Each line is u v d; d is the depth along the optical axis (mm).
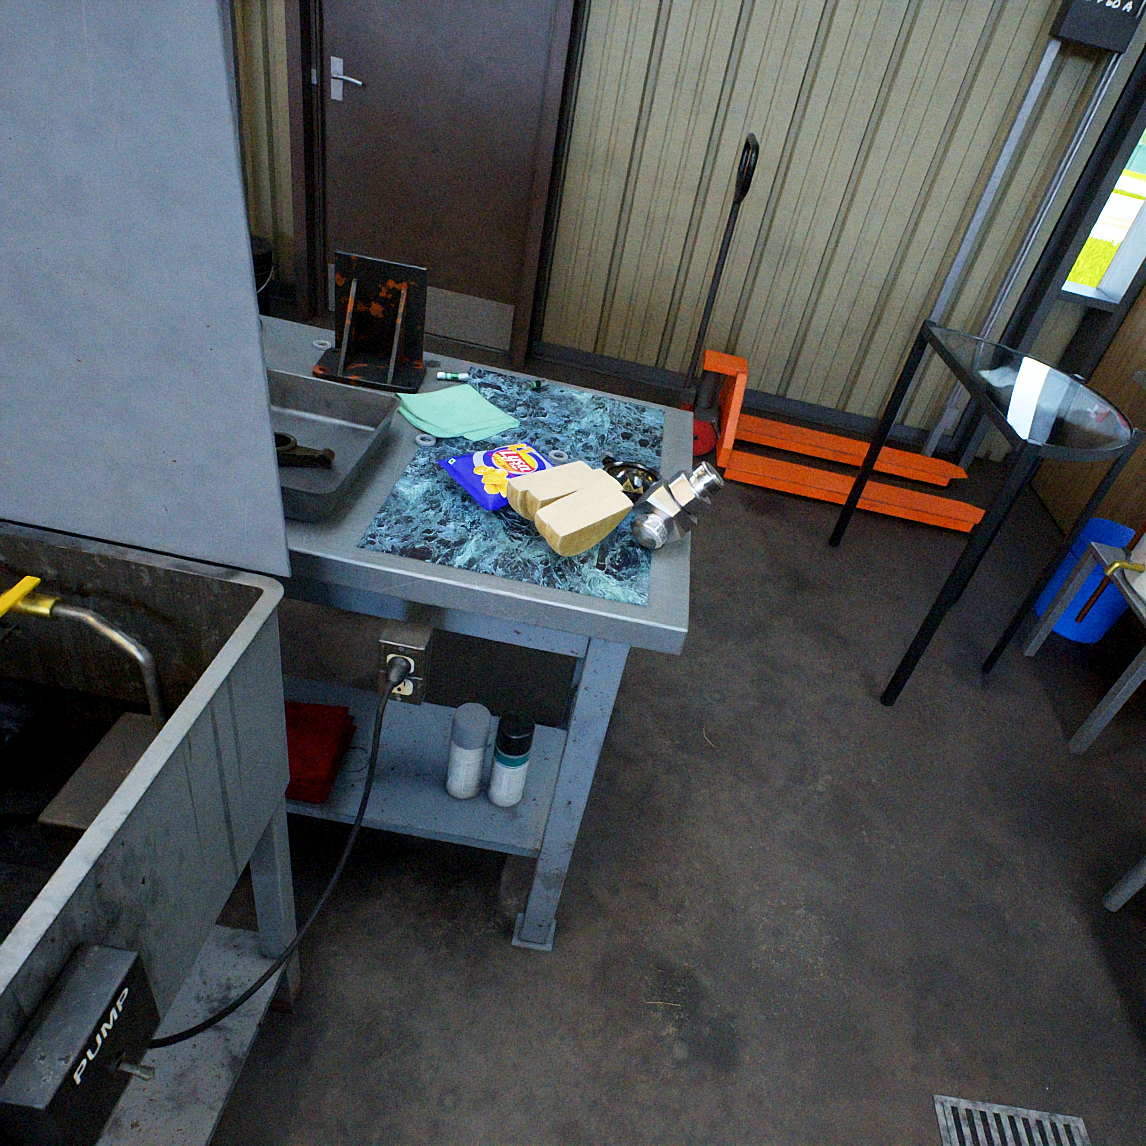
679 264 3594
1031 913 1862
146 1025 647
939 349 2362
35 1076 532
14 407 741
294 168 3263
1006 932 1805
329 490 972
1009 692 2529
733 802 1941
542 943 1552
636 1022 1475
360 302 1353
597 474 1121
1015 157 3281
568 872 1695
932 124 3205
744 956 1626
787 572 2811
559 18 2910
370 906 1543
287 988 1306
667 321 3771
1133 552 2326
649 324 3757
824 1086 1455
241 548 839
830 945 1687
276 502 792
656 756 2006
